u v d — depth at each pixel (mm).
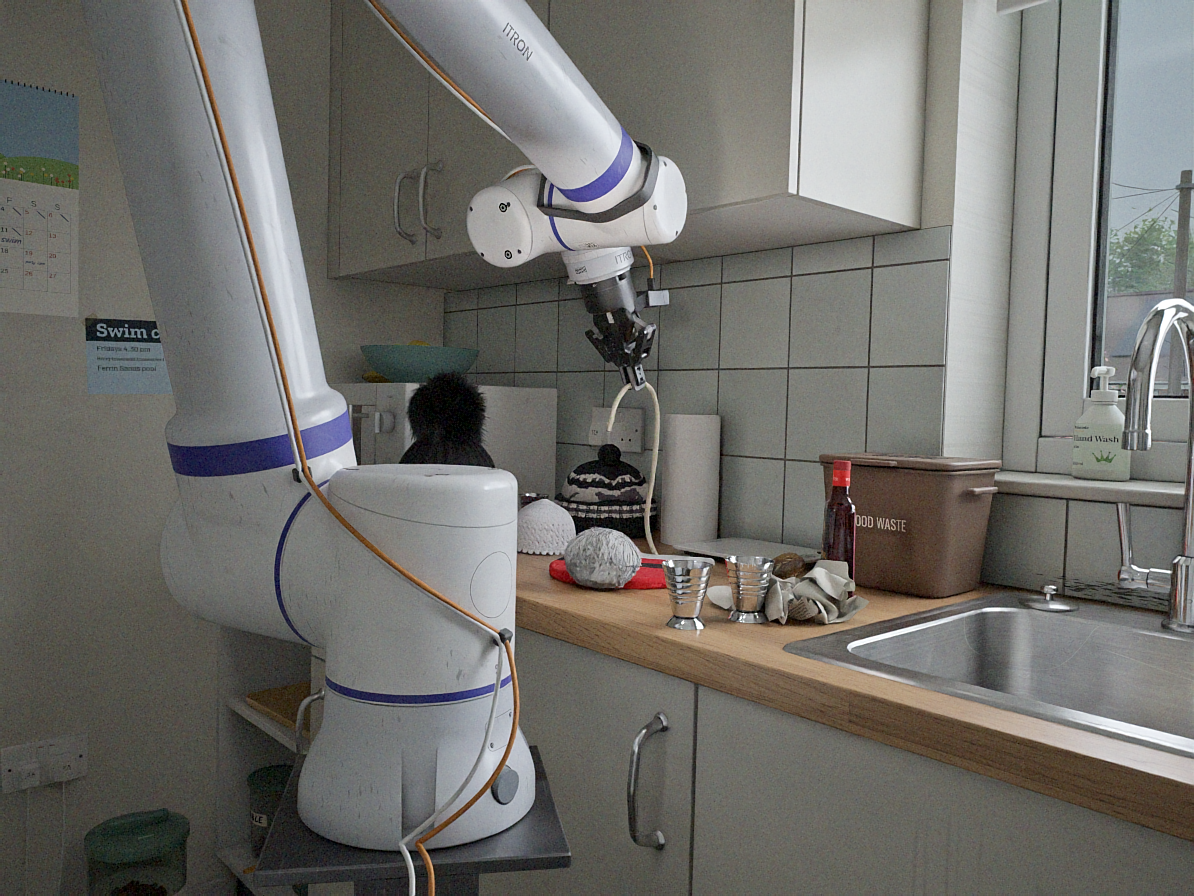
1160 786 621
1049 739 687
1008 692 1139
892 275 1423
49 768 1813
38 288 1766
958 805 750
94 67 1814
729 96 1254
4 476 1749
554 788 1134
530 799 789
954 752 729
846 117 1255
